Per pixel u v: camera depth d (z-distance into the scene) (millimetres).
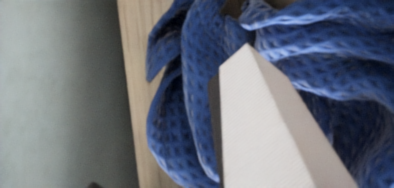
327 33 335
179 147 408
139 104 483
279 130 74
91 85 487
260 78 80
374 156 340
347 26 333
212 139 382
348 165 381
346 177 77
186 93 385
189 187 410
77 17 461
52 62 458
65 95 474
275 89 80
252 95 80
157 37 413
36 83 455
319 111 366
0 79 435
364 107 370
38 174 479
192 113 382
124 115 517
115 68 497
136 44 460
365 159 352
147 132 405
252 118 78
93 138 503
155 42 412
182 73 417
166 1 429
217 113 84
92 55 479
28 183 475
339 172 76
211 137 382
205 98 380
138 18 449
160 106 410
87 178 511
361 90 338
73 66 471
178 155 407
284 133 73
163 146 409
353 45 332
